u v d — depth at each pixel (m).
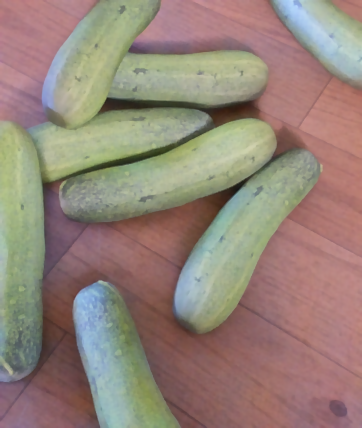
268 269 0.423
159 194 0.414
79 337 0.362
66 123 0.408
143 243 0.431
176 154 0.418
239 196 0.411
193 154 0.414
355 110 0.505
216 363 0.386
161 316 0.401
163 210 0.446
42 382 0.376
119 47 0.440
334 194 0.459
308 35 0.511
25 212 0.377
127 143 0.435
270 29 0.554
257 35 0.549
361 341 0.398
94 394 0.347
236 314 0.404
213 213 0.446
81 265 0.420
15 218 0.374
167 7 0.565
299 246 0.434
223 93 0.470
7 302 0.360
